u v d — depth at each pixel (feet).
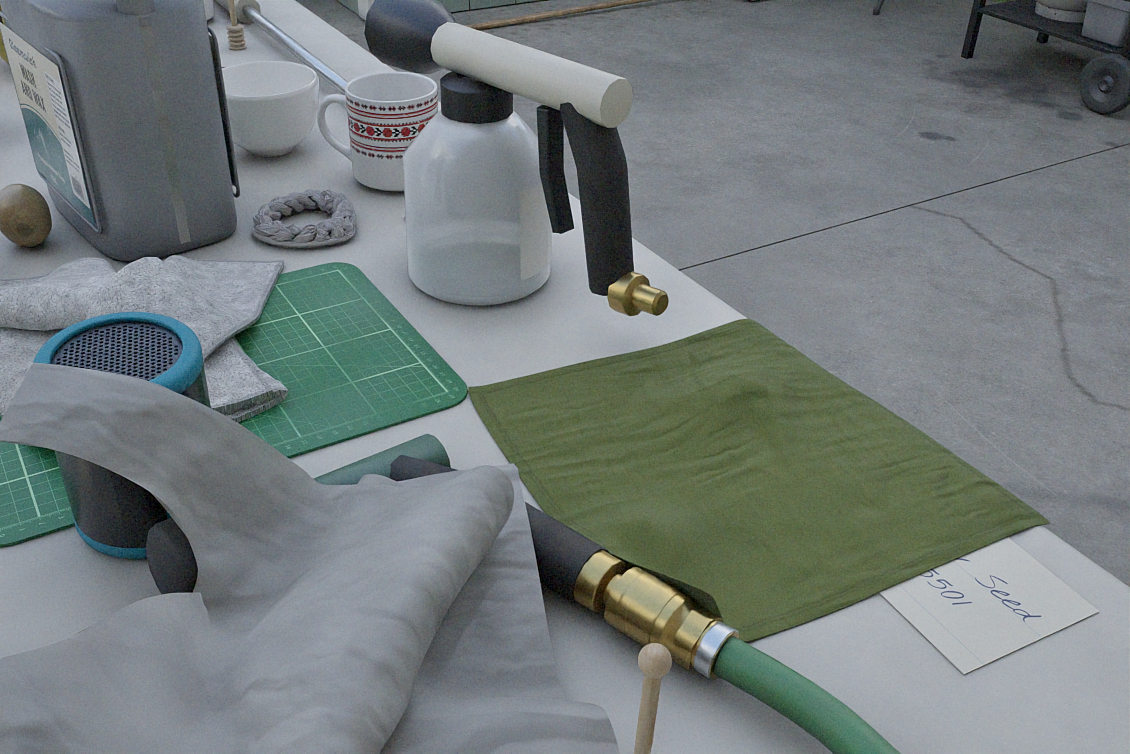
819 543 1.968
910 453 2.197
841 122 10.611
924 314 7.544
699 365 2.443
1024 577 1.913
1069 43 13.044
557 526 1.839
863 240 8.475
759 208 8.910
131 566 1.878
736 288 7.776
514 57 2.336
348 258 2.836
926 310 7.591
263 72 3.448
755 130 10.367
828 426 2.271
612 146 2.276
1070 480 6.054
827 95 11.252
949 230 8.667
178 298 2.339
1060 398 6.728
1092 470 6.135
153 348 1.809
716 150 9.923
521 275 2.620
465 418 2.265
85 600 1.809
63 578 1.850
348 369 2.391
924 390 6.759
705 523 1.996
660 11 13.697
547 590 1.859
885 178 9.498
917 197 9.182
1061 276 8.070
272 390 2.243
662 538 1.923
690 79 11.551
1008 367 7.007
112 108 2.546
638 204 8.908
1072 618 1.834
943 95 11.355
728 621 1.804
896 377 6.872
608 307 2.664
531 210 2.549
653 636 1.691
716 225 8.623
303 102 3.255
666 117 10.589
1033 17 11.829
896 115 10.817
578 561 1.778
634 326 2.592
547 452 2.171
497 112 2.474
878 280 7.937
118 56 2.496
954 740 1.624
